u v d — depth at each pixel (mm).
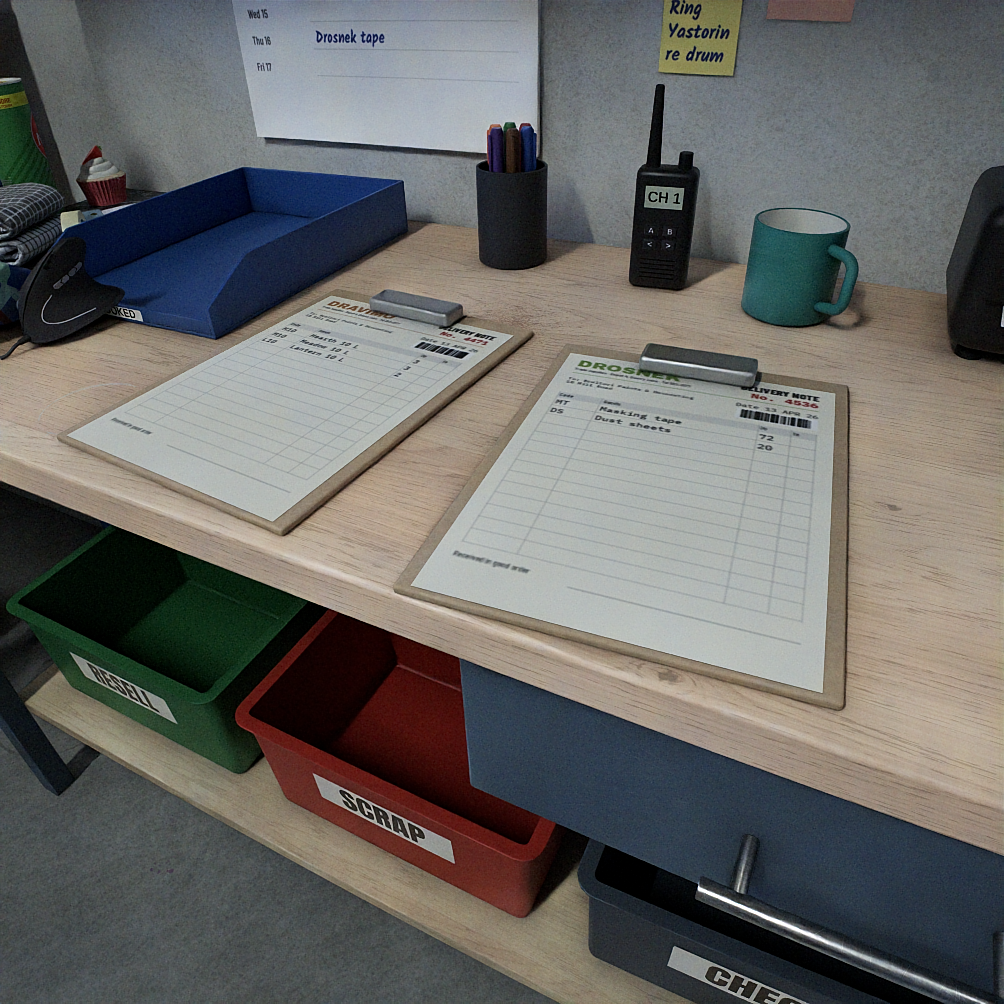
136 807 1259
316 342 640
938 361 601
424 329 656
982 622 368
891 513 441
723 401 541
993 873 328
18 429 547
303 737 1033
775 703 333
